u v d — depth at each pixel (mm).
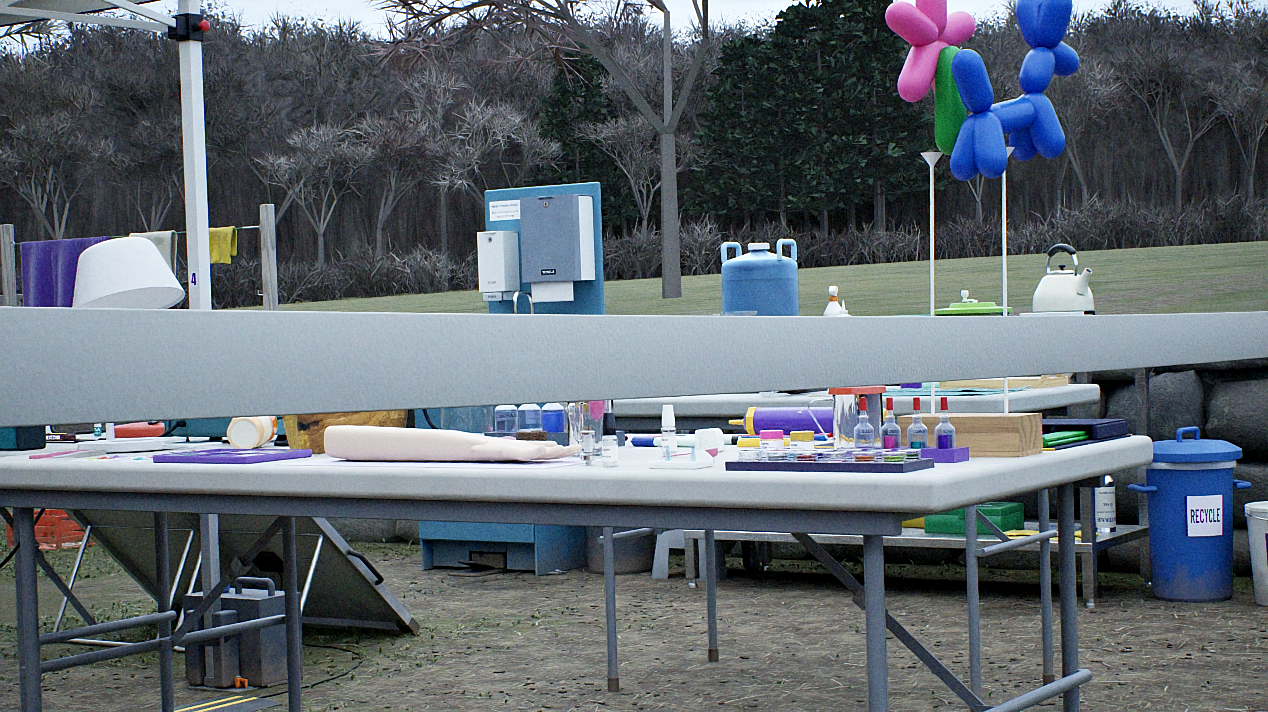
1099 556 7357
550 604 6991
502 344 303
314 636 6382
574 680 5518
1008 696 5087
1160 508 6569
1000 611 6486
